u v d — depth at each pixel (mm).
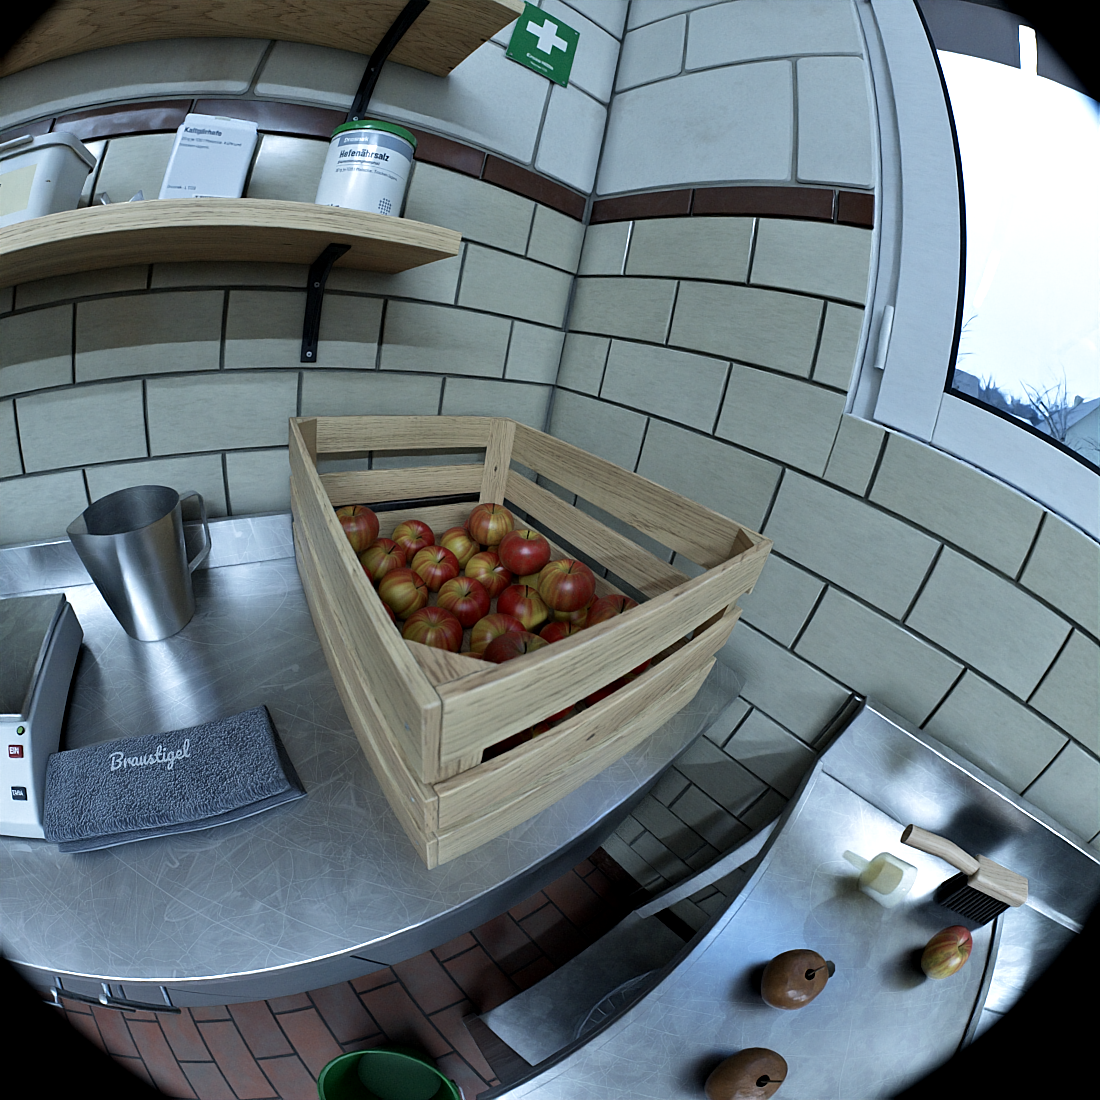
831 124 269
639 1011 121
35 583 267
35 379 218
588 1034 109
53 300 200
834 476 410
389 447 586
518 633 344
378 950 270
